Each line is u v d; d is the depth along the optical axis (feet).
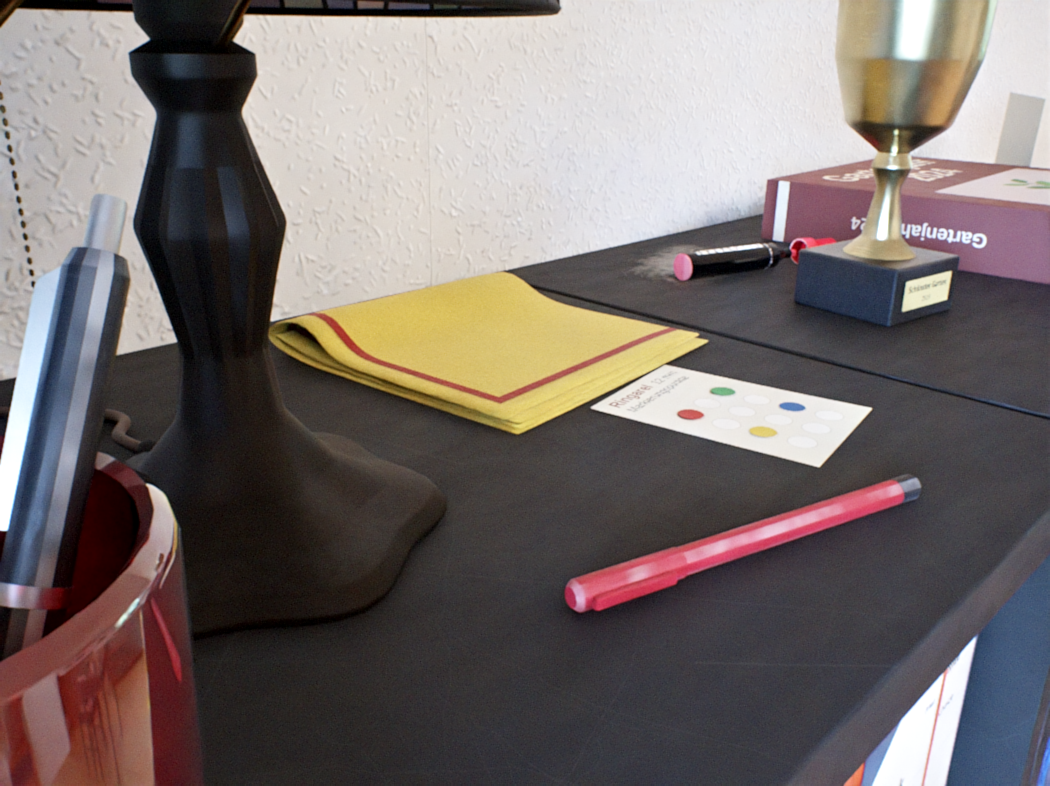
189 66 0.821
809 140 3.136
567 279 2.148
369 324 1.614
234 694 0.782
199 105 0.845
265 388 0.963
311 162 1.791
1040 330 1.820
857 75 1.756
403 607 0.905
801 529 1.026
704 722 0.759
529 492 1.138
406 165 1.955
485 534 1.040
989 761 1.521
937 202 2.288
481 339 1.650
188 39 0.830
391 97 1.885
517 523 1.065
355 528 0.961
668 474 1.191
